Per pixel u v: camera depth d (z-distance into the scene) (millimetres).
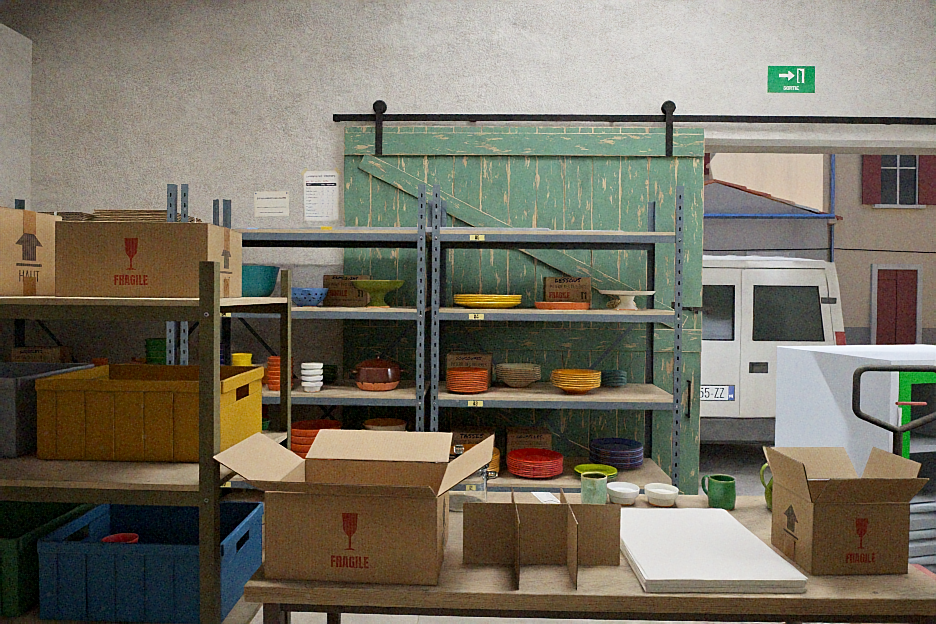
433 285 3159
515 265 3825
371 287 3248
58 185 3954
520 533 1597
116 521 2100
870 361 2956
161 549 1736
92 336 3962
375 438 1876
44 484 1557
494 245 3676
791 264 5179
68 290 1697
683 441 3810
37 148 3955
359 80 3886
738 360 5201
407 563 1474
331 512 1483
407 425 3860
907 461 1588
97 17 3931
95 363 3483
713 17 3814
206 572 1544
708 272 5199
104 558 1745
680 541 1668
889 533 1535
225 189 3922
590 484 1995
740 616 1471
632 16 3829
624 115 3798
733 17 3810
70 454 1741
